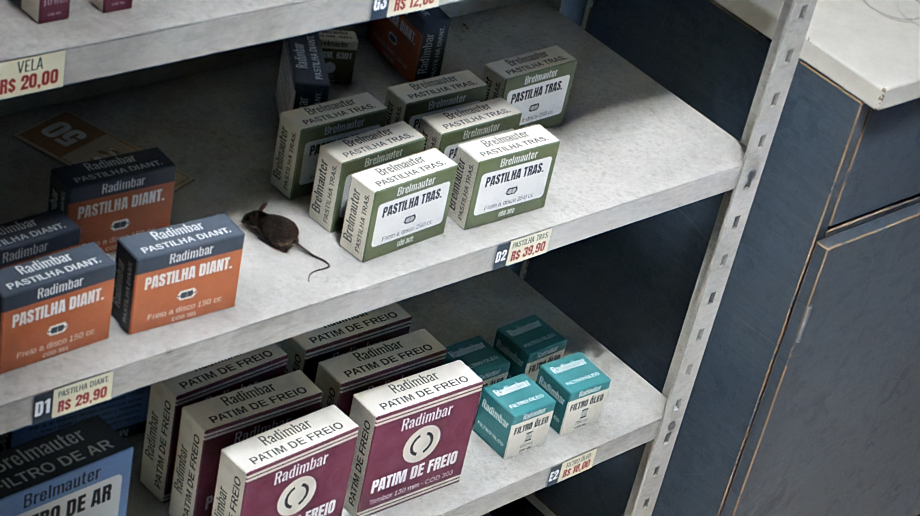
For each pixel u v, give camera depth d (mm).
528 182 1880
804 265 2217
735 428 2369
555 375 2192
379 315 2072
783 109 2171
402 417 1970
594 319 2487
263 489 1868
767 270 2258
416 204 1786
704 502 2445
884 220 2267
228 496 1869
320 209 1798
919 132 2222
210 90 1941
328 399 1993
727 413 2371
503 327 2239
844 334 2342
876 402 2524
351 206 1760
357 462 1990
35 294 1521
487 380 2179
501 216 1882
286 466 1873
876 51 2132
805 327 2260
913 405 2615
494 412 2142
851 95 2101
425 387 1997
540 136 1874
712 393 2379
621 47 2315
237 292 1699
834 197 2170
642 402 2294
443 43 2026
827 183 2158
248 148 1877
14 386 1538
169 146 1847
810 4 1987
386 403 1962
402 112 1870
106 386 1587
